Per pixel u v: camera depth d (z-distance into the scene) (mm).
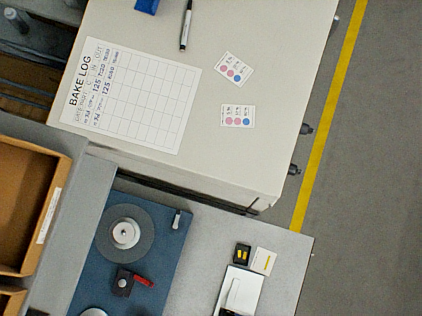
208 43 1210
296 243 1570
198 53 1207
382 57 2585
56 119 1187
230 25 1216
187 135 1180
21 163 875
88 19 1219
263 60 1204
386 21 2610
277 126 1182
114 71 1201
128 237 1505
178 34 1214
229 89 1195
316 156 2518
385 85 2565
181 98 1192
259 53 1206
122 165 1517
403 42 2595
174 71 1201
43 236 843
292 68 1201
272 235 1574
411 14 2614
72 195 1152
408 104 2551
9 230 860
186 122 1184
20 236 858
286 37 1211
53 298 1122
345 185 2498
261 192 1162
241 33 1213
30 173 873
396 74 2573
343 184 2499
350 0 2627
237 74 1198
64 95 1195
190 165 1170
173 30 1215
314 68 1200
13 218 862
